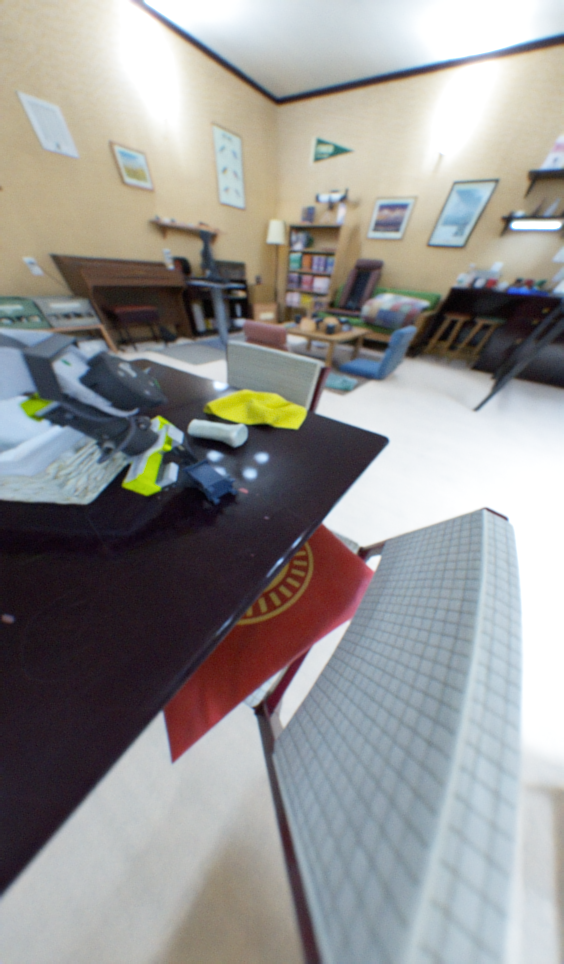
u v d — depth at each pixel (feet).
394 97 6.754
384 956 0.335
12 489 0.998
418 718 0.564
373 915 0.372
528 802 1.560
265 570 0.950
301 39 5.772
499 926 0.352
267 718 1.132
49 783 0.540
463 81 6.080
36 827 0.499
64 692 0.652
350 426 1.882
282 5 5.057
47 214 5.962
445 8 4.853
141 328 8.975
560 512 3.618
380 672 0.760
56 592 0.839
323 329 7.269
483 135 6.447
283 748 0.813
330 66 6.464
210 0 5.079
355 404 6.107
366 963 0.340
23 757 0.565
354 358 8.907
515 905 1.297
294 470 1.429
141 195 6.956
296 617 1.280
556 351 7.528
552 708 1.918
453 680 0.577
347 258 9.930
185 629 0.781
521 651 0.622
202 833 1.400
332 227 9.302
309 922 0.452
